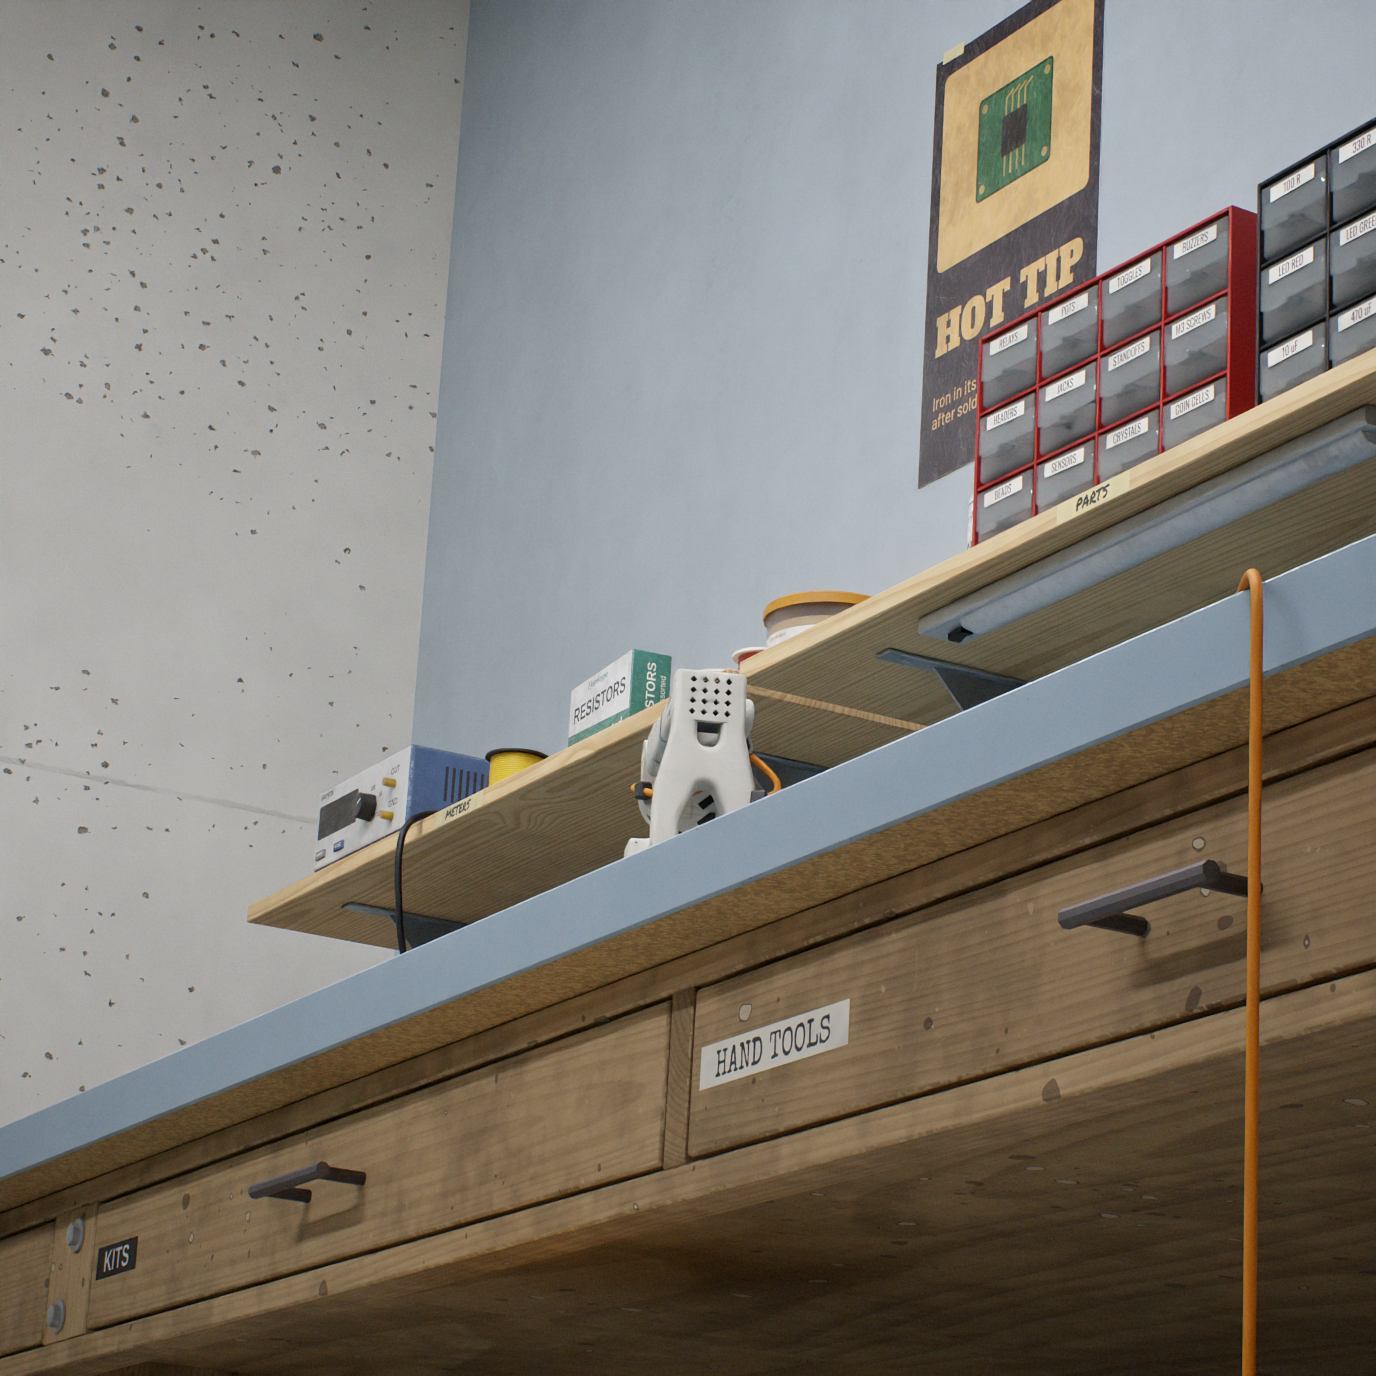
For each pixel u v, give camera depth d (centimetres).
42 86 442.9
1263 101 317.1
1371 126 267.5
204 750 433.3
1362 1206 203.5
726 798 262.2
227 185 452.1
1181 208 324.9
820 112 386.8
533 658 421.7
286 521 445.5
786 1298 243.4
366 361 456.0
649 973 217.7
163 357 442.5
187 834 429.8
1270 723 168.9
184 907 427.5
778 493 378.8
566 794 359.6
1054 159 344.5
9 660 424.0
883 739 337.8
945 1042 188.7
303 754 439.4
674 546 396.6
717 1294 243.4
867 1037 195.3
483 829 372.8
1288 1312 238.0
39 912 418.7
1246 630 164.5
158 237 445.8
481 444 445.8
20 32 443.1
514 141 454.7
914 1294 239.2
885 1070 193.1
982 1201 208.1
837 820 192.2
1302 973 164.6
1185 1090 175.8
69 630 428.4
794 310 383.4
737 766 263.0
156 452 439.1
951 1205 209.7
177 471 439.9
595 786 356.6
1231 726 169.6
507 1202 227.9
